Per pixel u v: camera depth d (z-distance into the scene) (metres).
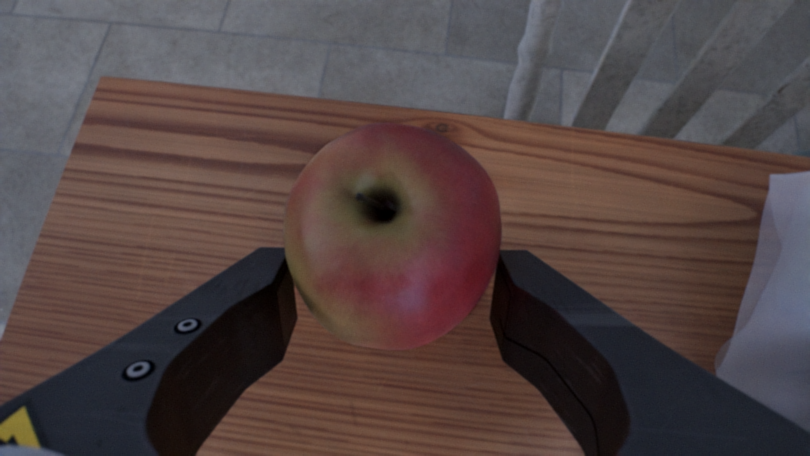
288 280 0.122
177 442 0.081
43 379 0.140
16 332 0.144
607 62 0.366
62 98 1.046
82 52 1.085
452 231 0.096
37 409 0.068
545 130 0.168
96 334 0.144
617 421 0.077
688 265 0.153
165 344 0.084
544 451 0.135
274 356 0.114
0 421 0.065
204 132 0.166
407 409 0.138
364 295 0.095
